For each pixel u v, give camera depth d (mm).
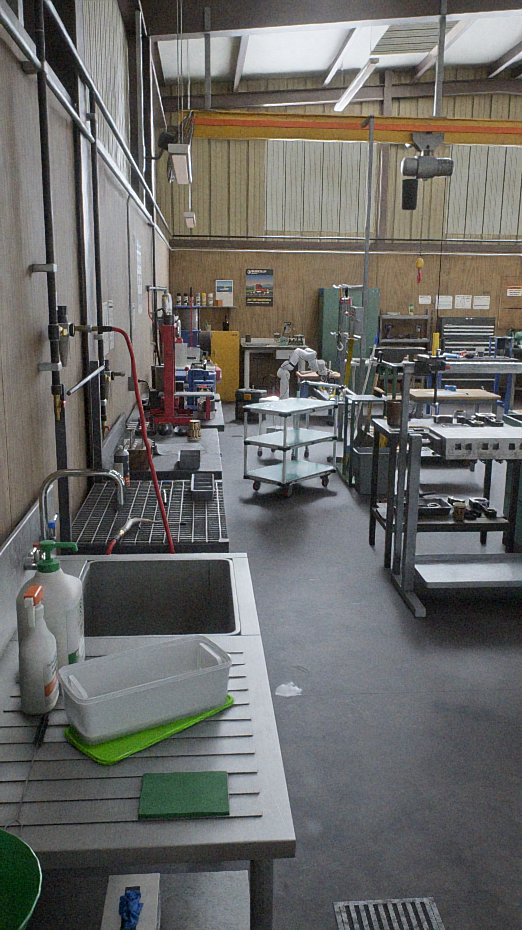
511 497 5041
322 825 2612
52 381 2515
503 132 8078
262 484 7230
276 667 3708
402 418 4590
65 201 3005
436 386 4274
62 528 2655
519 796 2775
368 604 4471
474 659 3813
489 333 12836
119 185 5004
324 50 10961
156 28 7728
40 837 1236
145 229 7321
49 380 2668
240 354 12981
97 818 1279
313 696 3446
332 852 2487
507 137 8218
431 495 6906
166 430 4616
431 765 2951
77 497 3250
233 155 12467
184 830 1256
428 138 8093
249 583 2324
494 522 5067
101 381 3663
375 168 12680
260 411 6650
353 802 2732
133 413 5510
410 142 8111
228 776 1398
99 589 2522
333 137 8083
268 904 1300
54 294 2455
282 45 10596
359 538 5672
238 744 1497
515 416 5507
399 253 12760
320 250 12707
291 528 5893
